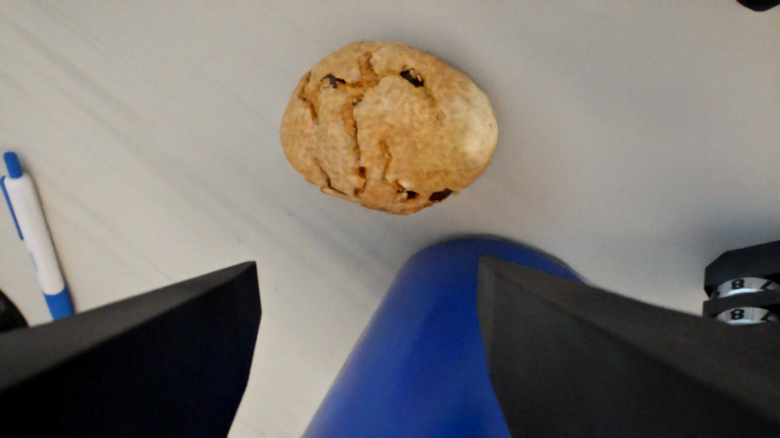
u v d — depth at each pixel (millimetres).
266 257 249
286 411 323
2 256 338
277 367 299
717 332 57
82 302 335
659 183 165
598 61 151
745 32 135
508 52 158
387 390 156
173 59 203
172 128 224
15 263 337
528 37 154
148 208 259
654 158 161
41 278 313
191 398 77
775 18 132
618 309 66
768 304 147
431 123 150
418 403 151
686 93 148
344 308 250
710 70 143
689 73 145
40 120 250
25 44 226
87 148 250
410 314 177
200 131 219
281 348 287
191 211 249
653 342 54
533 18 151
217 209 242
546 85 160
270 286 260
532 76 160
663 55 145
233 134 214
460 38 161
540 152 173
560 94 160
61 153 259
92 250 297
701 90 146
